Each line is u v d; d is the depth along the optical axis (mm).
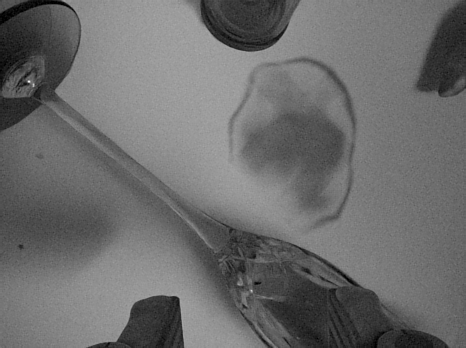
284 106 220
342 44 236
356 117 228
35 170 187
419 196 226
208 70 216
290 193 210
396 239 217
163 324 104
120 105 202
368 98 232
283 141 215
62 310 177
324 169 217
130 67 207
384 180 223
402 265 215
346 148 223
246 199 205
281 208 208
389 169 225
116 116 200
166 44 214
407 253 217
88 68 203
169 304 114
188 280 191
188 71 213
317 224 209
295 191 211
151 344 96
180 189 199
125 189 194
